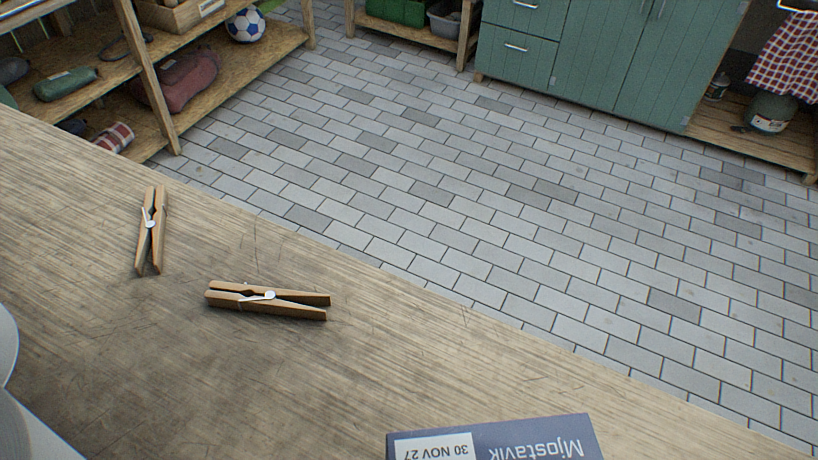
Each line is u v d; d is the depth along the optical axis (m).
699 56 2.421
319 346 0.301
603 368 0.300
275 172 2.485
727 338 1.983
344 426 0.271
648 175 2.594
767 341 1.982
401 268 2.138
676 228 2.359
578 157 2.662
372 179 2.485
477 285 2.095
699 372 1.882
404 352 0.301
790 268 2.230
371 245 2.208
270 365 0.291
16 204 0.362
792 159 2.608
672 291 2.119
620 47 2.557
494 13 2.735
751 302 2.102
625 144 2.751
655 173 2.607
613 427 0.277
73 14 2.363
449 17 3.192
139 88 2.519
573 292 2.094
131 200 0.370
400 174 2.513
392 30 3.205
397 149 2.636
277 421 0.271
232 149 2.579
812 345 1.977
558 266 2.179
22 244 0.339
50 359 0.287
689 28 2.364
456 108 2.895
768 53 2.258
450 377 0.292
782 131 2.765
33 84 2.052
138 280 0.325
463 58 3.073
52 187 0.375
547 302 2.056
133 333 0.300
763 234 2.359
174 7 2.289
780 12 2.678
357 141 2.664
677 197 2.503
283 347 0.299
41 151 0.400
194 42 3.063
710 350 1.944
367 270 0.339
